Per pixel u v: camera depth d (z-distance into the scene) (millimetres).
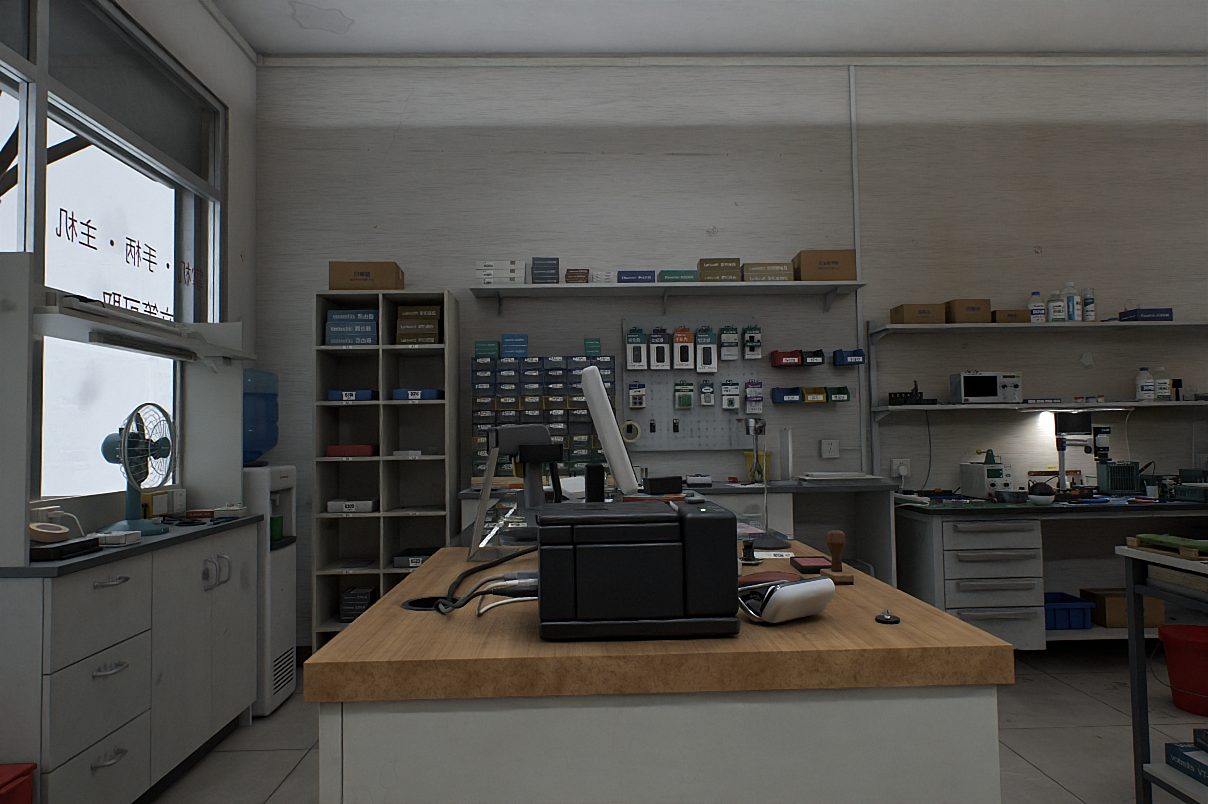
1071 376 3887
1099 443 3375
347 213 3814
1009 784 2367
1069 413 3641
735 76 3905
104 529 2368
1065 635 3384
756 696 603
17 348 1844
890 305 3876
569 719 598
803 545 1150
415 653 610
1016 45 3878
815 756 602
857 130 3911
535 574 718
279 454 3751
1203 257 3936
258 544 3038
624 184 3862
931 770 604
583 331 3823
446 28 3628
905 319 3649
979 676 605
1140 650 2129
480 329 3808
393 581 3599
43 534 2000
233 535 2796
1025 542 3229
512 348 3648
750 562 983
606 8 3479
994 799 605
